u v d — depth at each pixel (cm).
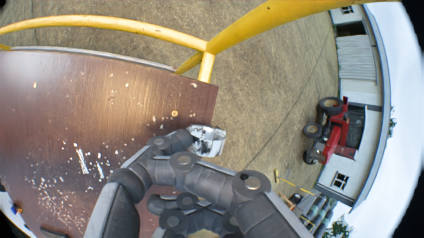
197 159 6.2
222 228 5.3
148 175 5.3
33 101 6.3
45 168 7.4
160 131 14.2
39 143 7.1
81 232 9.2
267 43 204.4
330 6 6.6
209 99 16.1
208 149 10.6
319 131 251.4
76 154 10.1
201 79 37.0
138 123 13.1
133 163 5.3
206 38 158.9
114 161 12.3
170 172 5.5
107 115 11.6
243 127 202.7
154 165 5.7
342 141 241.2
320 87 343.4
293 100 258.5
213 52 34.8
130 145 13.0
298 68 258.0
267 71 210.4
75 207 9.5
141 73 12.5
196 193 5.0
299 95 269.9
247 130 207.2
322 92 358.7
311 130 275.9
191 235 200.3
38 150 6.9
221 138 13.3
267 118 224.4
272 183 277.1
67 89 9.0
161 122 14.1
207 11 152.9
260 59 200.6
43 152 7.4
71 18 17.3
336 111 257.5
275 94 226.3
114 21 24.1
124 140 12.6
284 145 266.7
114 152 12.3
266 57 206.2
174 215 5.9
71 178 9.6
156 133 14.1
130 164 5.2
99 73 10.6
